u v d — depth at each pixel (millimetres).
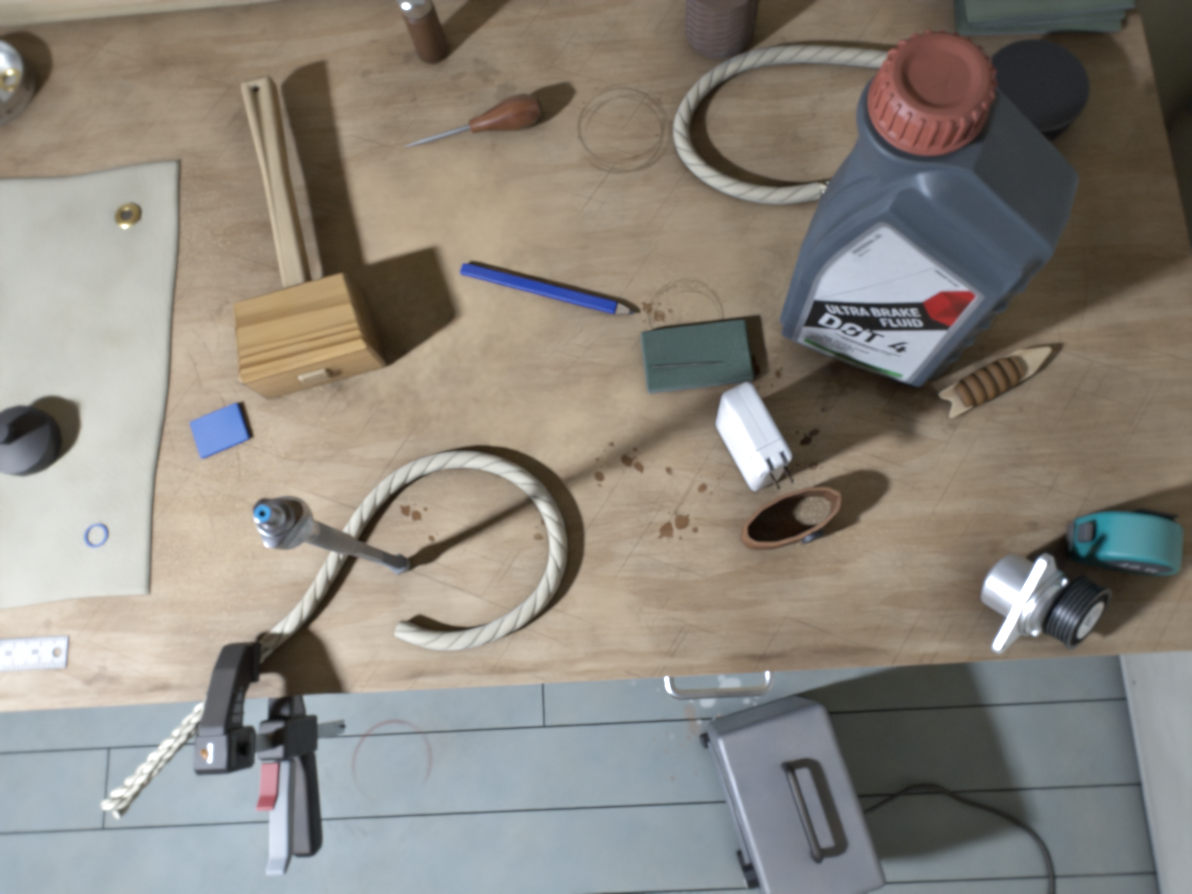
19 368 889
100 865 1607
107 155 938
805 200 866
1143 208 850
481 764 1602
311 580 822
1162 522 719
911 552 792
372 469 842
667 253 872
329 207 907
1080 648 765
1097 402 812
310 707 1645
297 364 806
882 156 530
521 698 1624
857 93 897
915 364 764
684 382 829
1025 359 815
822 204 655
